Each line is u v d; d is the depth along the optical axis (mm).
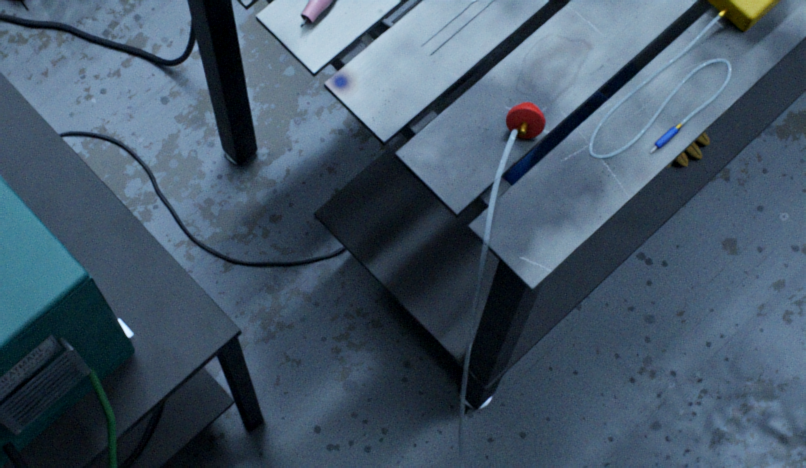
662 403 2481
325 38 1710
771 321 2534
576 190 1648
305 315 2527
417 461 2442
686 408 2479
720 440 2460
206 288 2542
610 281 2556
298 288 2544
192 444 2447
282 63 2694
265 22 1716
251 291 2541
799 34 1719
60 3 2732
